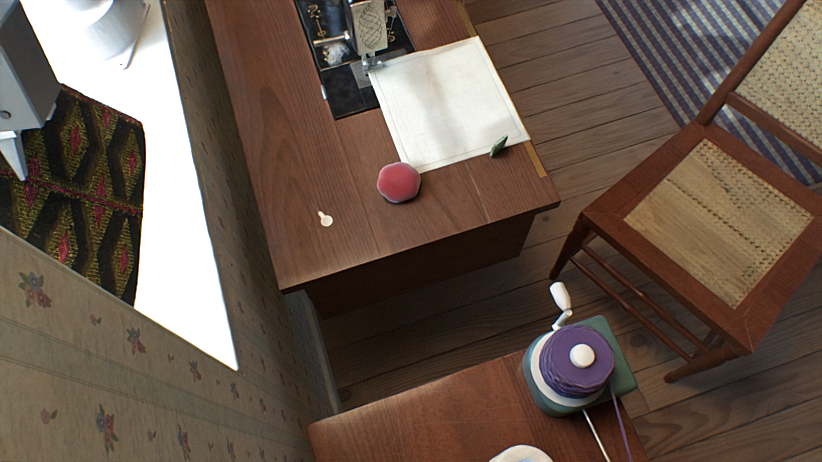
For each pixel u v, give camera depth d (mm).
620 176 1841
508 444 844
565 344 758
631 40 2047
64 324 333
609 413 857
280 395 886
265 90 1084
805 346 1613
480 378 882
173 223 769
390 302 1698
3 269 292
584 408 817
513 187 987
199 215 773
